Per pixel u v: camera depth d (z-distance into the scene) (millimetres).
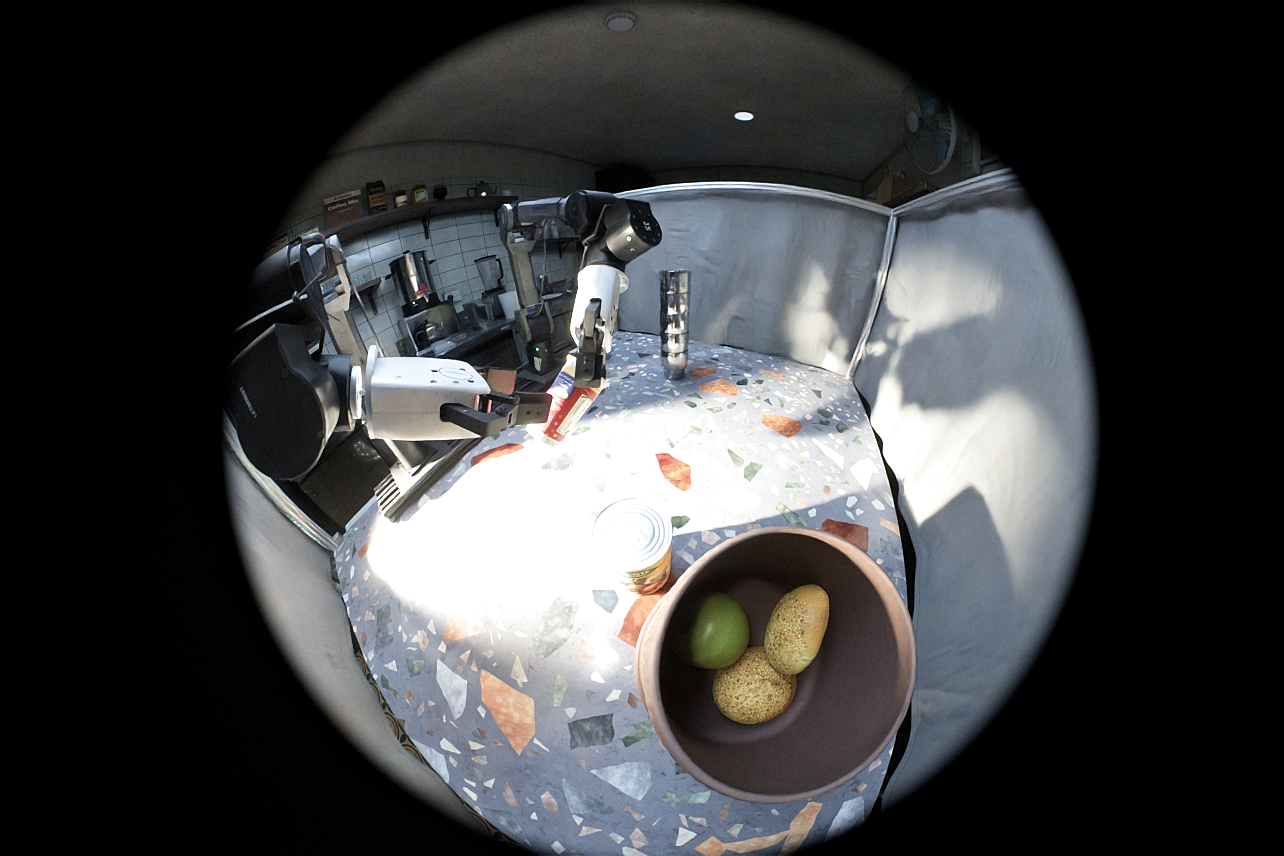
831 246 490
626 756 112
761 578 215
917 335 320
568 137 990
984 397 153
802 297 630
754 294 700
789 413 522
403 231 667
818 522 312
